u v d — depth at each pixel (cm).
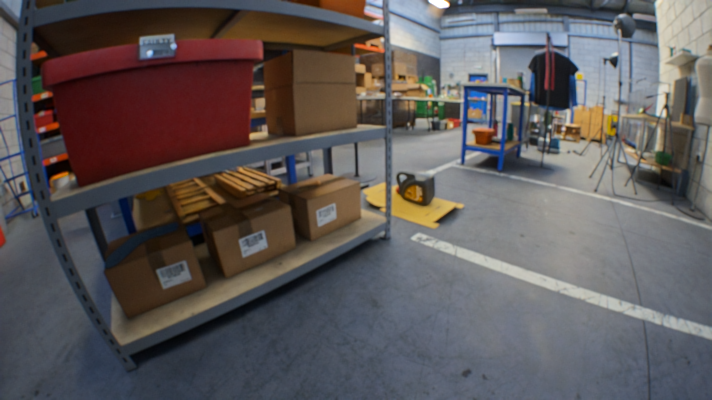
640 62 532.1
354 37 108.1
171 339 61.7
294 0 81.8
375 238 125.4
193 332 66.3
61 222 136.6
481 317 72.4
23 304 49.2
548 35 203.2
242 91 65.1
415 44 988.6
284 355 62.5
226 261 78.3
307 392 51.8
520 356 55.5
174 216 109.2
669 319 44.6
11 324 36.5
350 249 116.6
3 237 87.1
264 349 63.9
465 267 98.8
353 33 101.0
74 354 42.8
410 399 49.4
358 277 97.1
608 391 35.5
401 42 922.3
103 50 34.0
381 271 100.2
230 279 79.2
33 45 146.3
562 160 290.6
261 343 65.9
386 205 117.5
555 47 765.8
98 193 39.7
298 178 229.6
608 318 57.7
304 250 97.7
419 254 110.4
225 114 63.8
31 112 23.9
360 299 85.3
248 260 84.4
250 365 58.1
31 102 23.4
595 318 59.8
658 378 29.9
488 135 240.9
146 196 138.1
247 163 67.1
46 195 29.7
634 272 74.1
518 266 95.0
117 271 51.9
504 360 55.6
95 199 39.3
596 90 704.0
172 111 52.9
